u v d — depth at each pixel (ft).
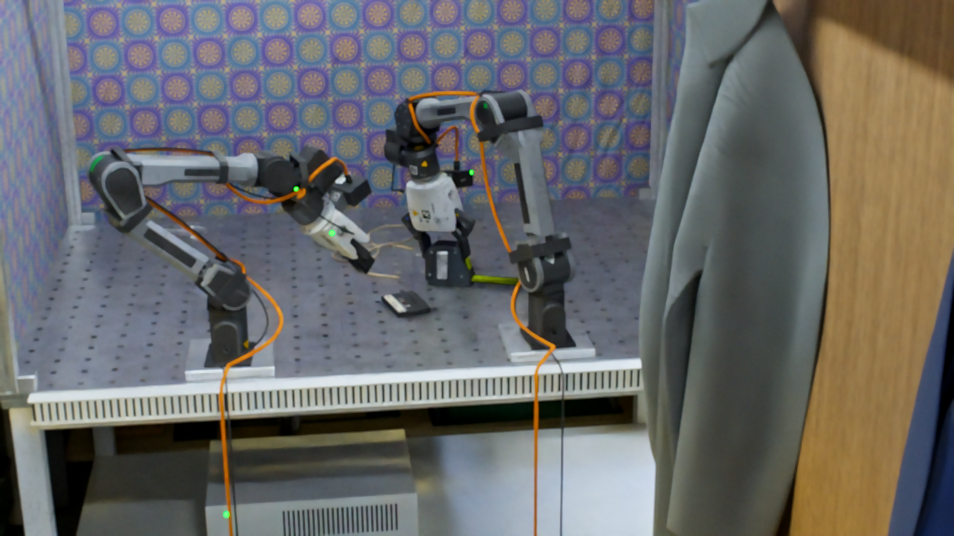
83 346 8.823
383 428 12.699
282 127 11.073
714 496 6.344
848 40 5.477
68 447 12.383
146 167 7.913
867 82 5.321
